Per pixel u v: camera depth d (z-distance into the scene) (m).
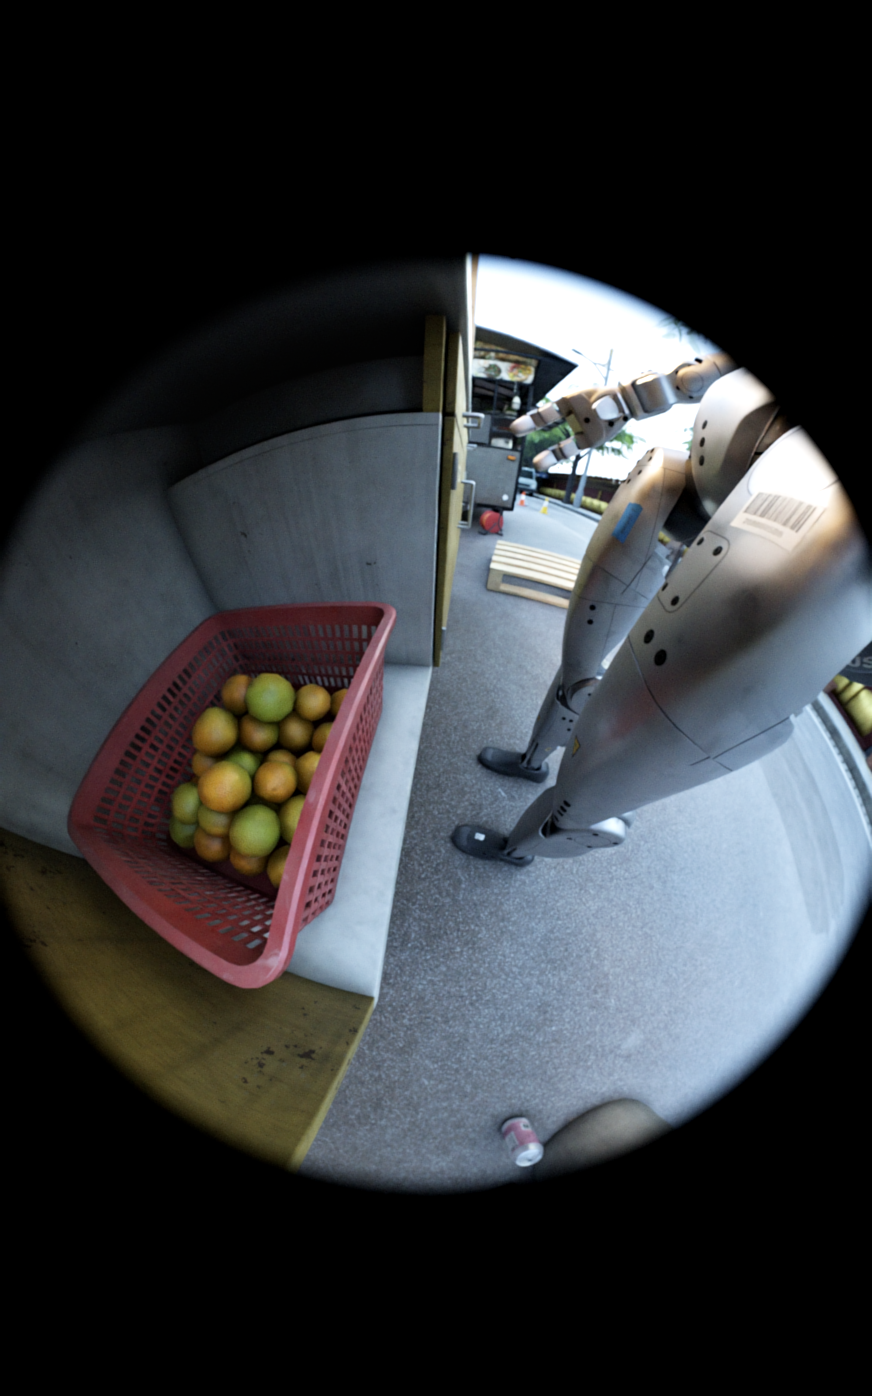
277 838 0.219
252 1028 0.074
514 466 1.818
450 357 0.096
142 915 0.078
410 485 0.221
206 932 0.098
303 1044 0.078
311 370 0.121
